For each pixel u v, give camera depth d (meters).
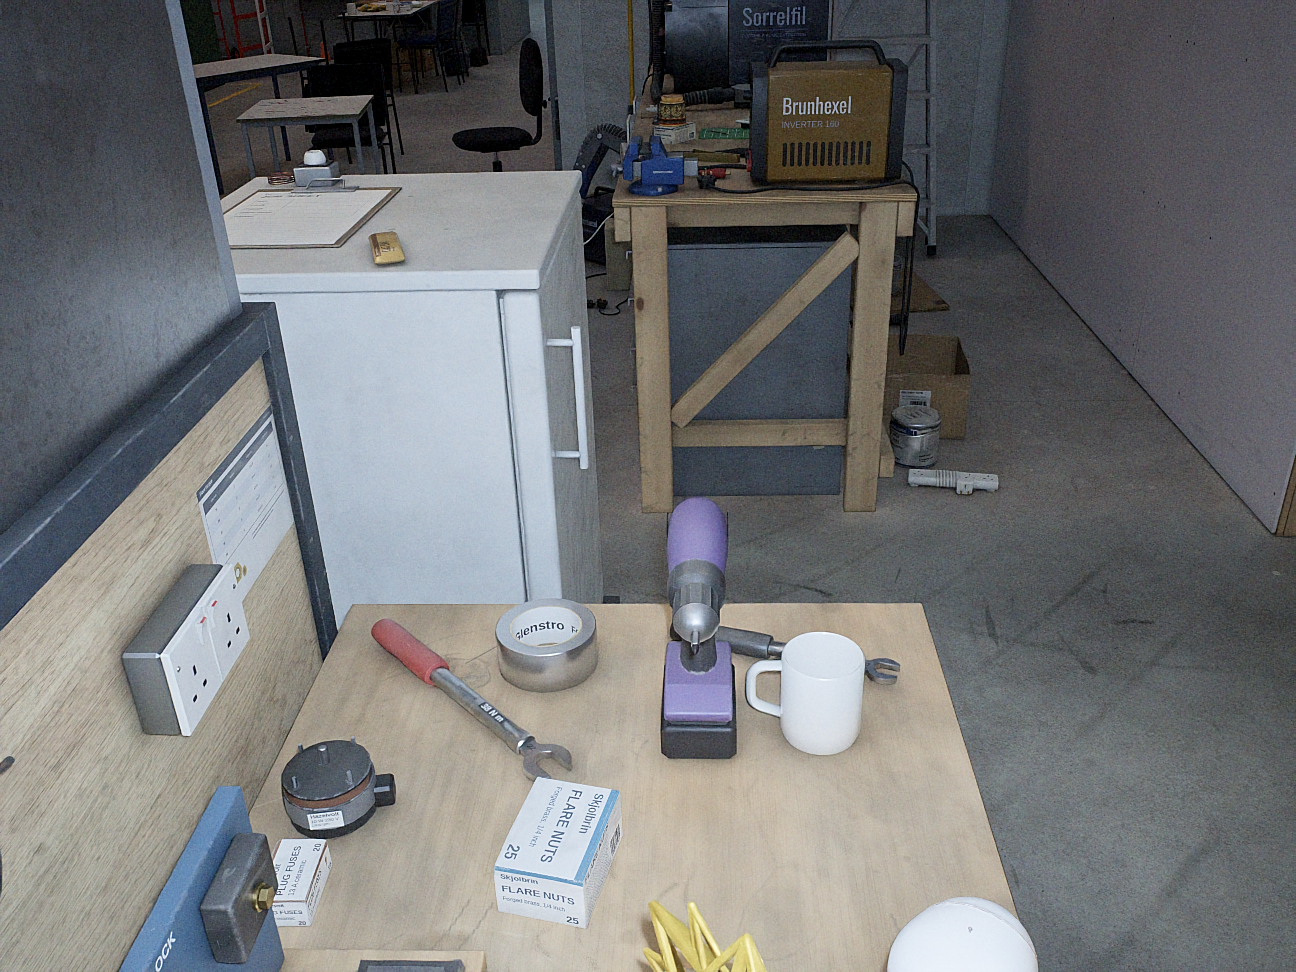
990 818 2.277
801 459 3.451
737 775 1.110
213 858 0.780
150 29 1.022
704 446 3.373
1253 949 1.982
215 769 1.120
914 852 1.015
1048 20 5.241
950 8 5.904
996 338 4.662
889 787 1.089
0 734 0.780
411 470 1.501
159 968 0.702
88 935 0.889
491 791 1.100
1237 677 2.652
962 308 5.002
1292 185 3.075
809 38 4.392
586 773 1.119
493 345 1.414
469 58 12.107
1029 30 5.548
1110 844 2.206
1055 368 4.358
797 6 4.341
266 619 1.252
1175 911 2.059
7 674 0.789
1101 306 4.565
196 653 0.987
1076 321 4.813
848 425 3.281
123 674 0.945
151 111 1.023
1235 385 3.414
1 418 0.802
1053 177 5.182
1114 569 3.081
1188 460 3.641
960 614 2.914
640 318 3.148
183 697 0.962
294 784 1.031
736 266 3.181
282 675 1.298
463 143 6.368
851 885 0.984
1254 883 2.111
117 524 0.937
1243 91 3.351
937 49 5.998
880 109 2.971
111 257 0.952
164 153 1.047
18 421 0.822
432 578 1.579
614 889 0.988
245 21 13.447
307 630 1.380
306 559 1.365
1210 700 2.582
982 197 6.344
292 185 1.814
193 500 1.076
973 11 5.906
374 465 1.500
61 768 0.854
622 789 1.098
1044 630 2.841
